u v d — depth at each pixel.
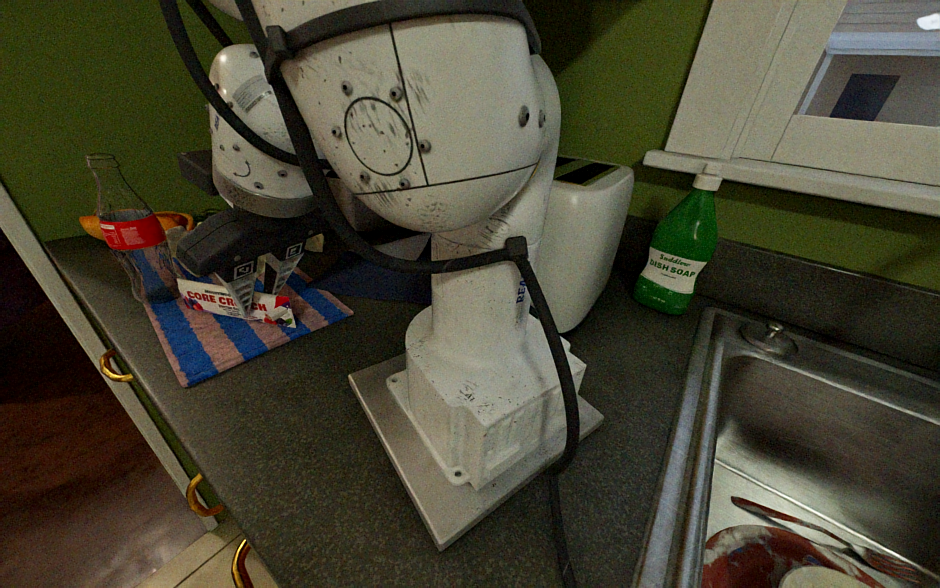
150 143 0.614
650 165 0.523
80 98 0.533
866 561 0.412
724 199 0.523
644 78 0.524
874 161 0.463
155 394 0.317
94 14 0.516
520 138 0.108
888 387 0.407
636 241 0.602
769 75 0.473
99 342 0.647
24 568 0.888
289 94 0.118
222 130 0.224
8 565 0.891
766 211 0.499
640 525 0.253
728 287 0.546
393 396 0.321
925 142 0.432
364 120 0.093
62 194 0.552
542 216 0.220
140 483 1.089
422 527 0.240
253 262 0.324
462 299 0.230
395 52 0.083
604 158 0.601
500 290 0.225
